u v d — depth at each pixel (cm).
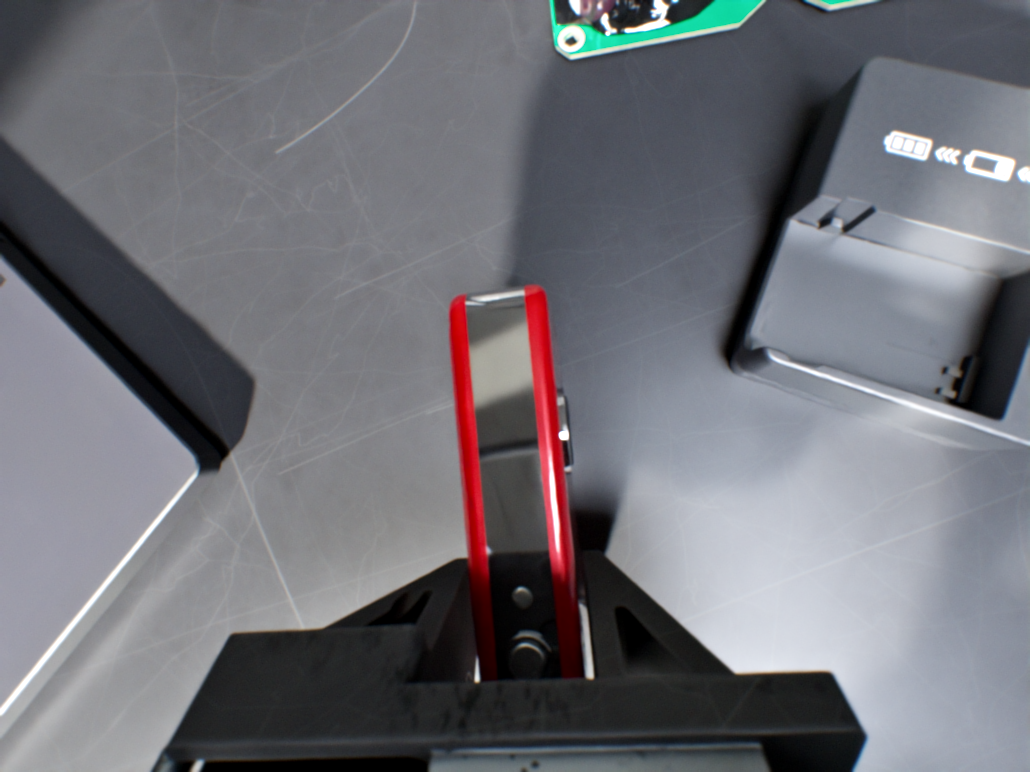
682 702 6.2
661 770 5.8
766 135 15.7
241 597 17.1
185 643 17.2
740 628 14.7
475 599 10.2
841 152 12.7
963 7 15.2
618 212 16.2
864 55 15.5
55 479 16.4
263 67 18.6
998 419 11.7
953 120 12.3
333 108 18.1
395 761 6.9
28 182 19.8
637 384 15.7
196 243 18.4
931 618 14.0
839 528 14.5
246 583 17.1
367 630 7.6
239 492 17.4
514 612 10.0
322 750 6.3
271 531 17.1
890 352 13.5
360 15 18.2
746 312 15.2
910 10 15.4
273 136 18.3
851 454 14.6
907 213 12.3
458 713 6.4
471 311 10.6
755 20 16.1
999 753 13.5
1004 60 14.9
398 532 16.4
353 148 17.8
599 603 10.5
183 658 17.2
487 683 6.6
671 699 6.2
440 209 17.1
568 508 10.3
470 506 10.3
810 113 15.6
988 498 14.0
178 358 18.2
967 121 12.3
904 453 14.4
